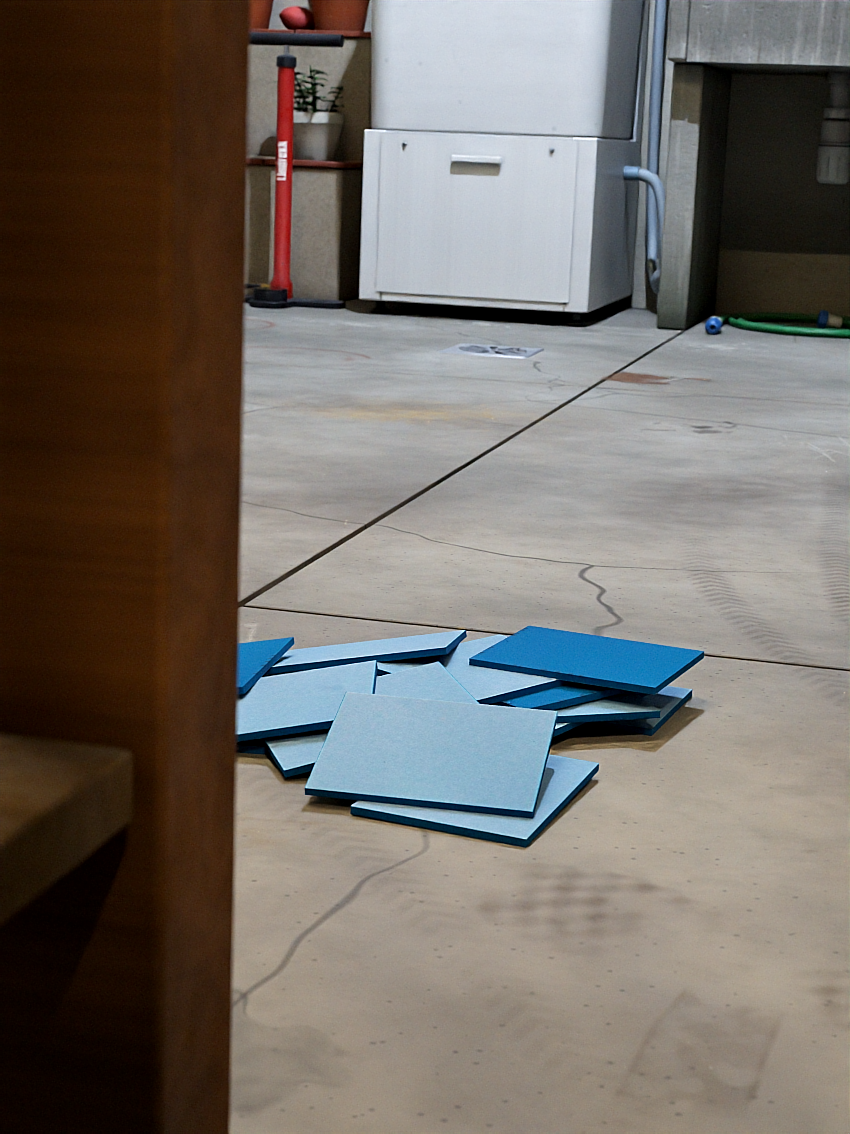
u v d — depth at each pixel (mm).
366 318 3850
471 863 976
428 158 3831
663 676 1208
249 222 4183
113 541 437
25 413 436
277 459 2155
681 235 3808
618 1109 733
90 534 438
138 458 431
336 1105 727
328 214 4131
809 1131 722
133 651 441
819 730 1223
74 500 437
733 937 897
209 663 467
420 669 1200
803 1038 797
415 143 3832
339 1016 801
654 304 4348
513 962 860
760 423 2587
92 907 457
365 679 1183
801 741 1199
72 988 463
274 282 4054
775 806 1078
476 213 3827
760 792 1101
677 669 1225
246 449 2214
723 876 971
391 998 820
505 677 1210
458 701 1143
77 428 433
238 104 450
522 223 3806
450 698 1149
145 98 413
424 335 3564
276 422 2428
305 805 1050
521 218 3805
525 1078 754
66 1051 467
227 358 459
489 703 1168
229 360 460
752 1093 749
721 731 1213
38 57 418
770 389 2959
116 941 457
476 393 2779
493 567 1653
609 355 3348
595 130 3762
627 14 3895
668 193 3798
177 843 457
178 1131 477
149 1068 462
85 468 435
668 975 853
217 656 472
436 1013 807
